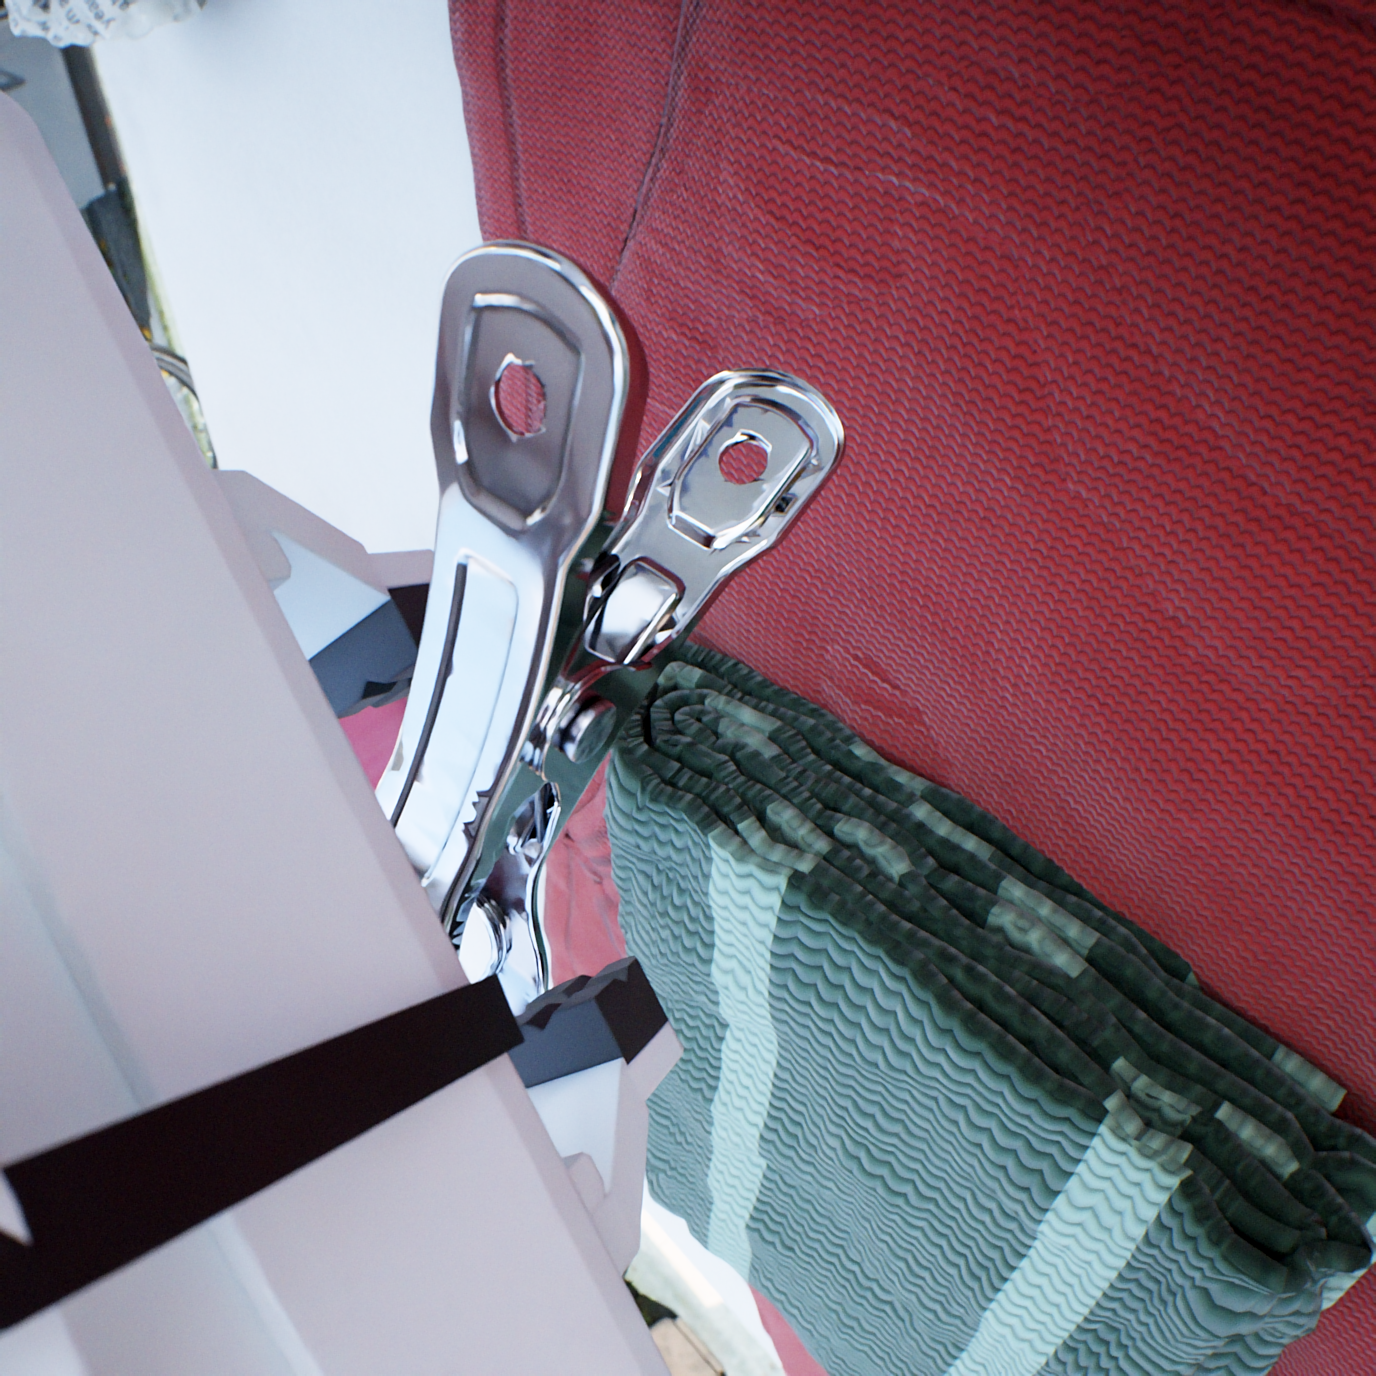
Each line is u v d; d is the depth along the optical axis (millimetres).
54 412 83
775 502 132
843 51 120
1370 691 113
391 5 193
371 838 97
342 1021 87
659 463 138
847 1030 197
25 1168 50
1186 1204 141
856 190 134
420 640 120
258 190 291
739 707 219
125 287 2652
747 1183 288
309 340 326
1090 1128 154
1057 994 165
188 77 279
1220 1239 136
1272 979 146
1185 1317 149
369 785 100
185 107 293
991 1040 163
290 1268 76
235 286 346
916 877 184
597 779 328
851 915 183
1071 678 153
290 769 91
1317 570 110
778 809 200
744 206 151
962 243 125
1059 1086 156
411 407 300
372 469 346
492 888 157
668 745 216
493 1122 97
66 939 72
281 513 115
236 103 268
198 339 404
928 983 172
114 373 90
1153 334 111
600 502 92
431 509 329
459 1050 92
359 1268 80
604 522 95
